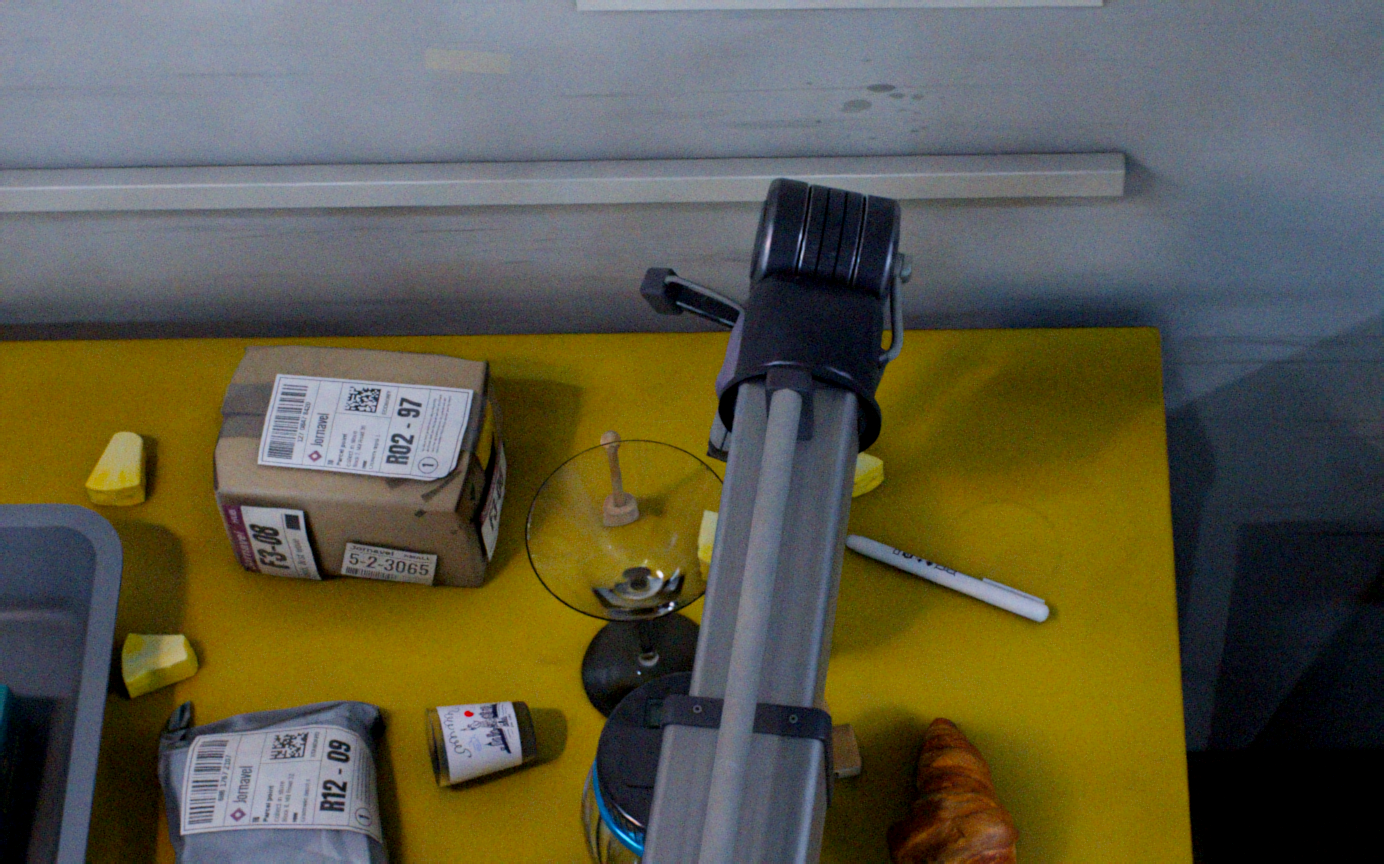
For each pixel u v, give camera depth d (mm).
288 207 2105
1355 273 2167
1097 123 2042
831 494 1678
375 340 2210
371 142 2073
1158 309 2206
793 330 1725
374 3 1962
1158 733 2027
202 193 2094
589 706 2058
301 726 2024
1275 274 2170
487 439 2072
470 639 2087
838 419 1701
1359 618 2542
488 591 2105
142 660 2067
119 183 2092
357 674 2078
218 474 2049
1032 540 2103
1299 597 2518
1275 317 2211
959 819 1945
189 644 2079
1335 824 2799
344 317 2234
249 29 1984
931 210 2120
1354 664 2603
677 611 2090
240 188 2089
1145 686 2045
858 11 1958
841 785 2020
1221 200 2104
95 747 1976
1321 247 2144
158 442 2177
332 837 1979
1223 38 1972
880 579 2094
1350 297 2190
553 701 2061
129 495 2142
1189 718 2683
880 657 2065
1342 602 2523
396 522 2043
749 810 1579
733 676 1577
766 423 1702
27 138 2077
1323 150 2059
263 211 2136
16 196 2101
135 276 2200
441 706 2063
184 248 2172
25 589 2097
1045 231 2136
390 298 2214
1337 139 2050
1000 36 1975
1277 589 2509
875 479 2123
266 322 2241
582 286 2198
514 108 2042
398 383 2072
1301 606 2529
